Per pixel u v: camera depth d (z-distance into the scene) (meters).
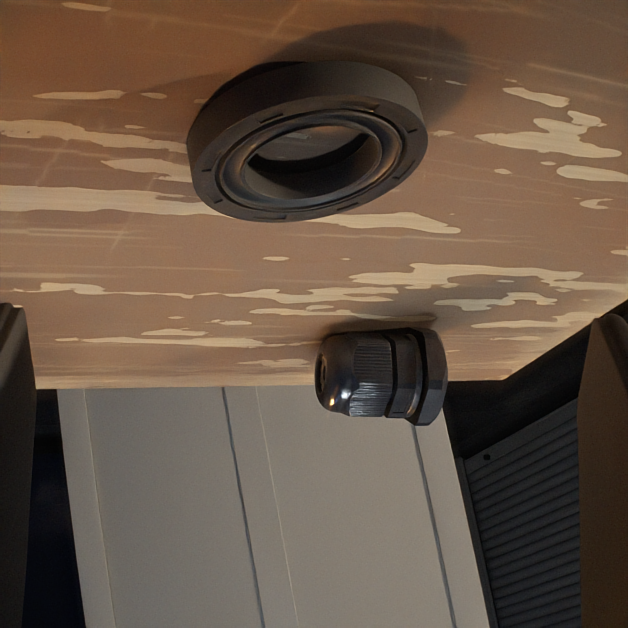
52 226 0.176
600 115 0.171
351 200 0.170
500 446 3.858
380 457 1.558
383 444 1.564
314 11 0.133
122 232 0.183
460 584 1.468
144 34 0.132
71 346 0.228
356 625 1.477
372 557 1.508
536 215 0.205
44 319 0.211
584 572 0.099
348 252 0.207
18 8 0.122
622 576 0.087
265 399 1.618
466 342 0.272
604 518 0.093
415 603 1.475
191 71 0.142
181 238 0.189
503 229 0.209
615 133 0.178
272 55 0.141
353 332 0.249
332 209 0.172
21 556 0.100
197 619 1.516
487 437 3.852
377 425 1.576
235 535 1.551
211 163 0.152
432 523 1.512
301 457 1.577
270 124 0.145
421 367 0.240
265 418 1.607
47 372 0.240
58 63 0.134
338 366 0.238
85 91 0.141
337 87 0.141
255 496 1.563
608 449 0.093
